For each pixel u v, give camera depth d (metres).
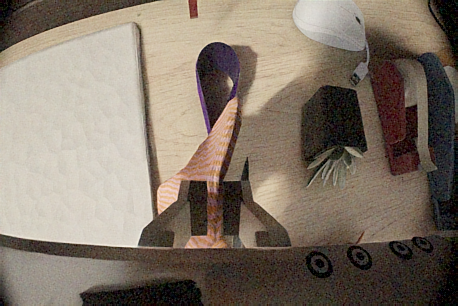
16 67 0.261
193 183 0.111
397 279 0.059
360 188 0.273
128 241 0.237
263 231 0.086
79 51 0.267
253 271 0.063
